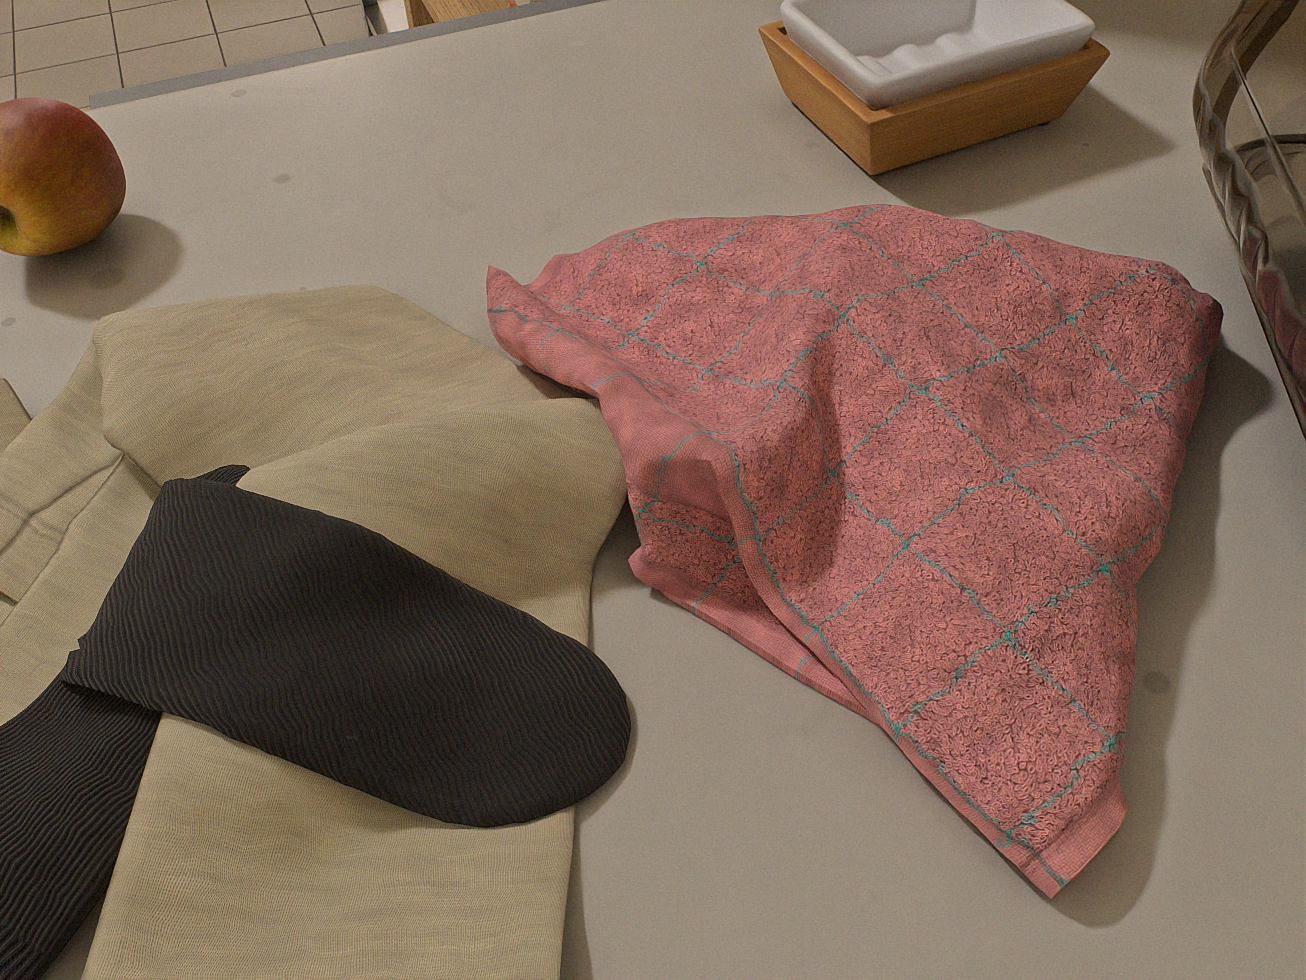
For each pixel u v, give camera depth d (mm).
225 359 400
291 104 577
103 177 477
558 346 384
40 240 464
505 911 287
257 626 320
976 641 317
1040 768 299
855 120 490
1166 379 391
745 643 350
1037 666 313
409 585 339
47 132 461
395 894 295
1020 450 356
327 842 306
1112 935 289
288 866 300
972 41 551
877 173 513
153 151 552
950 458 345
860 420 364
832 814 314
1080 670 315
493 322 422
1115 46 588
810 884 301
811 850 307
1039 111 526
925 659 318
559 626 353
